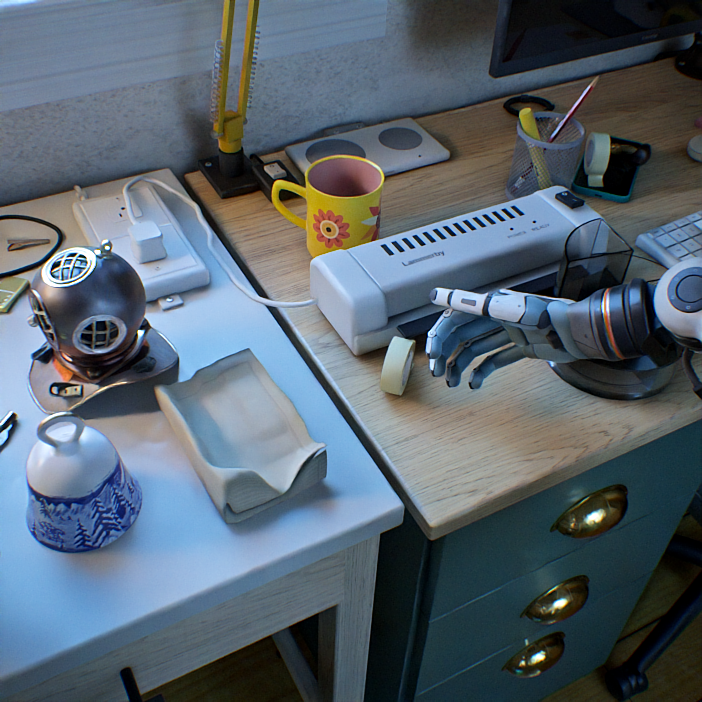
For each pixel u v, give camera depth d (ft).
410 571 2.813
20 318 2.845
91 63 3.159
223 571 2.171
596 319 2.232
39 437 2.062
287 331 2.979
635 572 3.630
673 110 4.171
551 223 3.058
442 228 3.013
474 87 4.211
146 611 2.083
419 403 2.687
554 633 3.620
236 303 2.936
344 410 2.701
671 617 4.498
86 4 2.914
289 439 2.413
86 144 3.419
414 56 3.916
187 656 2.370
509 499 2.473
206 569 2.174
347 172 3.171
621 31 3.575
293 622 2.547
